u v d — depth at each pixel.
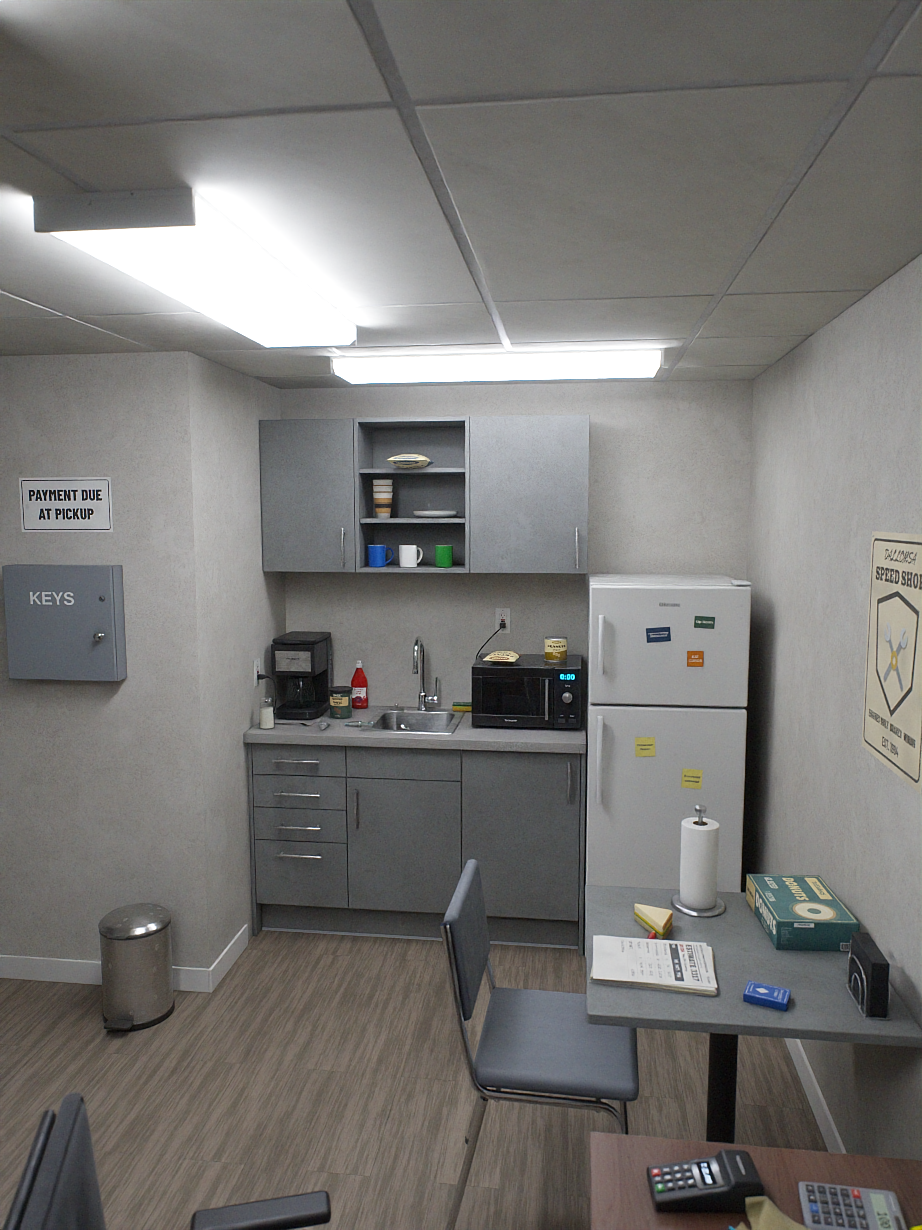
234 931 3.739
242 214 1.737
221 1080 2.946
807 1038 1.926
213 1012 3.346
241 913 3.815
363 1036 3.191
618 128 1.349
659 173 1.529
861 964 2.015
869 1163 1.528
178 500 3.288
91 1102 2.838
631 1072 2.170
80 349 3.175
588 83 1.208
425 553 4.191
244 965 3.692
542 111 1.291
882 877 2.219
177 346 3.122
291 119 1.317
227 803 3.646
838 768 2.601
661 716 3.506
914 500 2.040
